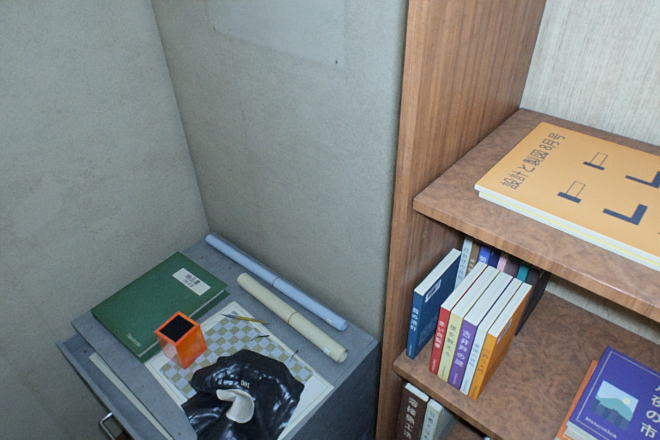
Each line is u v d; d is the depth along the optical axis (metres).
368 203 1.045
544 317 0.767
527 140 0.571
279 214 1.333
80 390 1.570
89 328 1.345
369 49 0.829
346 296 1.313
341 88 0.923
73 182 1.260
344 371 1.215
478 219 0.474
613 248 0.430
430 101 0.450
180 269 1.467
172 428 1.107
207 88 1.252
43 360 1.412
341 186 1.079
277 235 1.403
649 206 0.464
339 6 0.826
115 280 1.498
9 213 1.166
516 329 0.731
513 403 0.652
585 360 0.702
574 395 0.659
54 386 1.482
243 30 1.033
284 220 1.331
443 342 0.638
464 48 0.460
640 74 0.558
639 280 0.404
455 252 0.676
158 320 1.310
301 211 1.247
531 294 0.676
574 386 0.670
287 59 0.985
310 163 1.114
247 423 1.083
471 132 0.569
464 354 0.618
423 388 0.685
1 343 1.287
